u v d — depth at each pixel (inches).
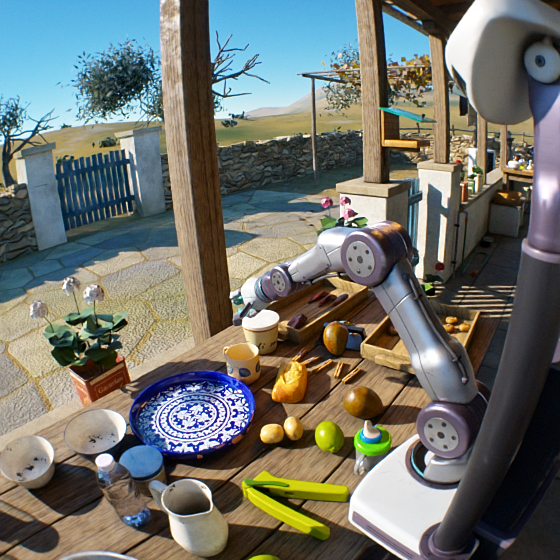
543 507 45.20
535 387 11.39
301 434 31.65
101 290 38.19
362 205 86.54
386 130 80.26
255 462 29.80
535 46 8.09
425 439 22.11
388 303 23.03
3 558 17.64
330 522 23.68
